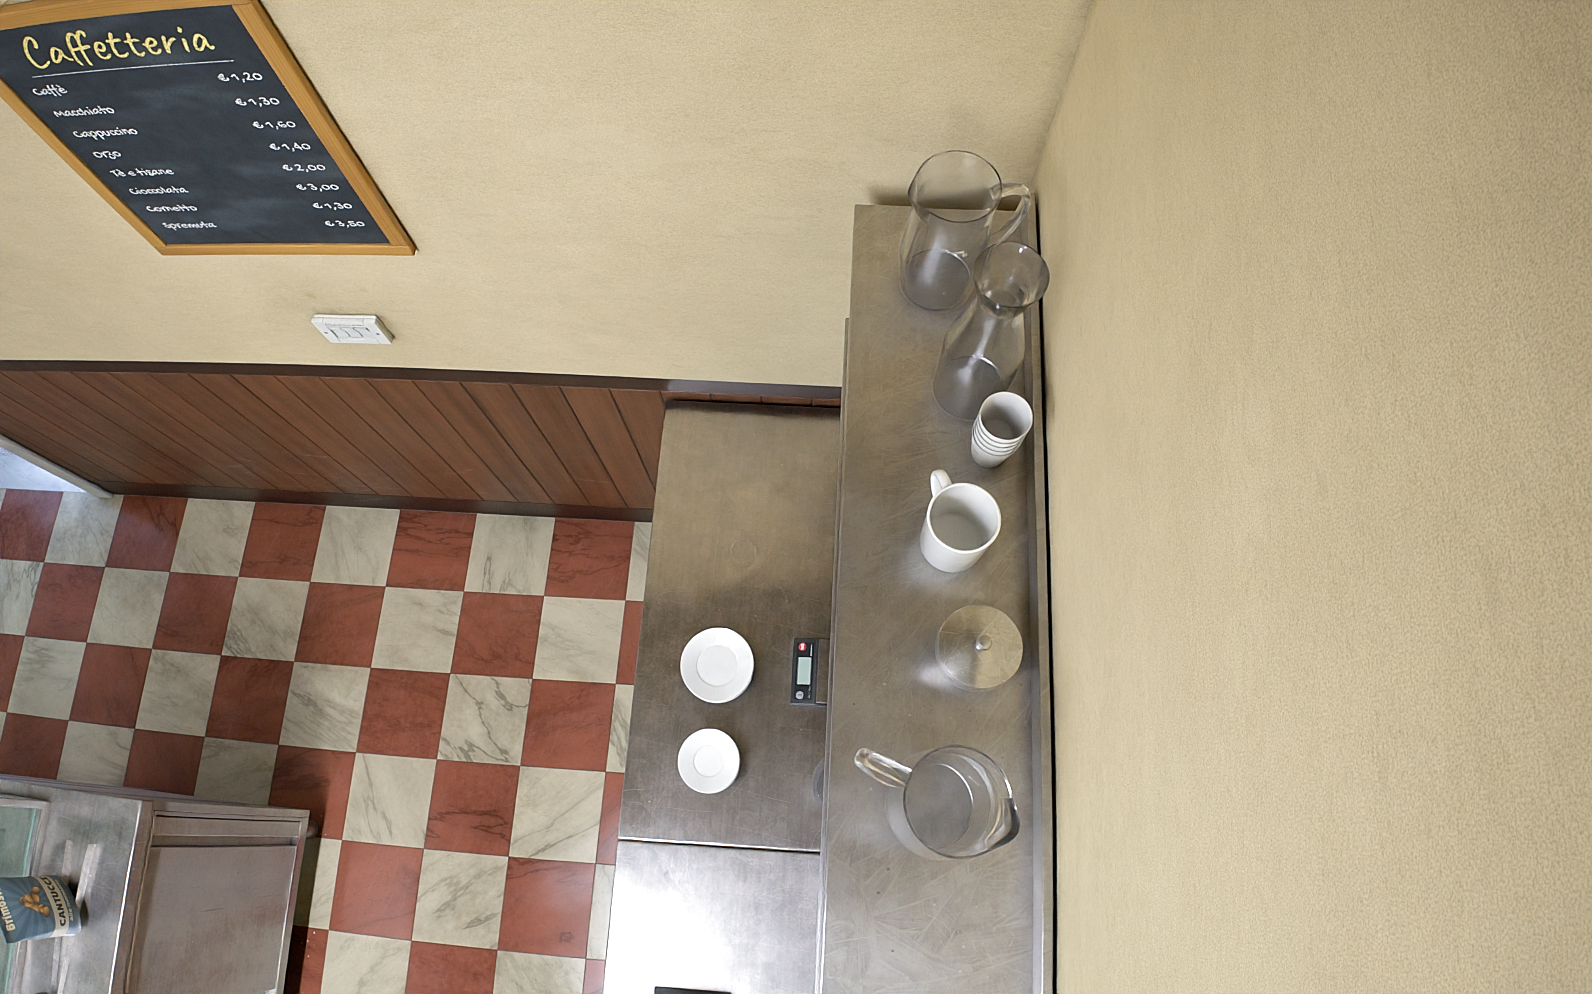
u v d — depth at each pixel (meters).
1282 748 0.510
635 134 1.226
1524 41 0.322
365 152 1.280
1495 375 0.347
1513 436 0.335
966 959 0.967
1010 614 1.081
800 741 1.763
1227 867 0.567
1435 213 0.387
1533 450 0.324
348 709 2.712
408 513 2.899
